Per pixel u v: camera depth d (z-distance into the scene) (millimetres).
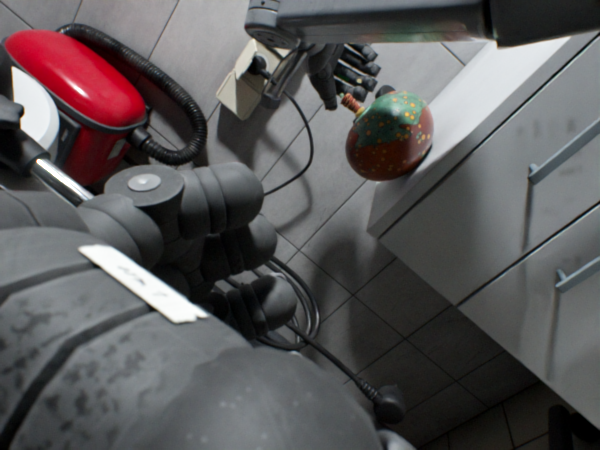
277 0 519
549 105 473
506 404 1186
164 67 1021
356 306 1181
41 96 629
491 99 527
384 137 559
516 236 543
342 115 971
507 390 1182
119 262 54
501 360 1146
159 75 997
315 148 1018
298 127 1006
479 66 742
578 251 533
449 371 1200
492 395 1200
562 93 466
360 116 606
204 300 148
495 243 553
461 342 1151
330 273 1155
